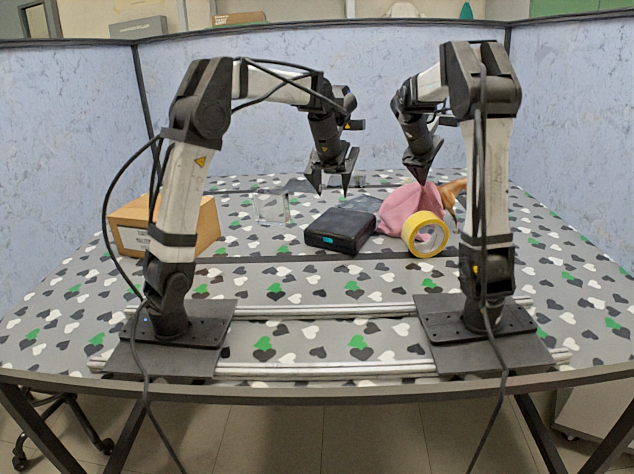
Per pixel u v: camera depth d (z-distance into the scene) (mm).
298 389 525
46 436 706
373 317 658
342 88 718
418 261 824
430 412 1354
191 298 734
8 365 550
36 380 571
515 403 1344
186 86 511
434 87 604
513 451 1158
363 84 1314
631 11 614
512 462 1120
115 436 1278
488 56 495
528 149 1159
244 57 511
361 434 1290
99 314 690
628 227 717
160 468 1168
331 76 1303
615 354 517
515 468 1098
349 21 1196
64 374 541
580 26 808
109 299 736
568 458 1093
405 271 790
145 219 827
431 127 829
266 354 586
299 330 636
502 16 1408
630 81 668
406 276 772
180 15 1296
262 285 768
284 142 1428
